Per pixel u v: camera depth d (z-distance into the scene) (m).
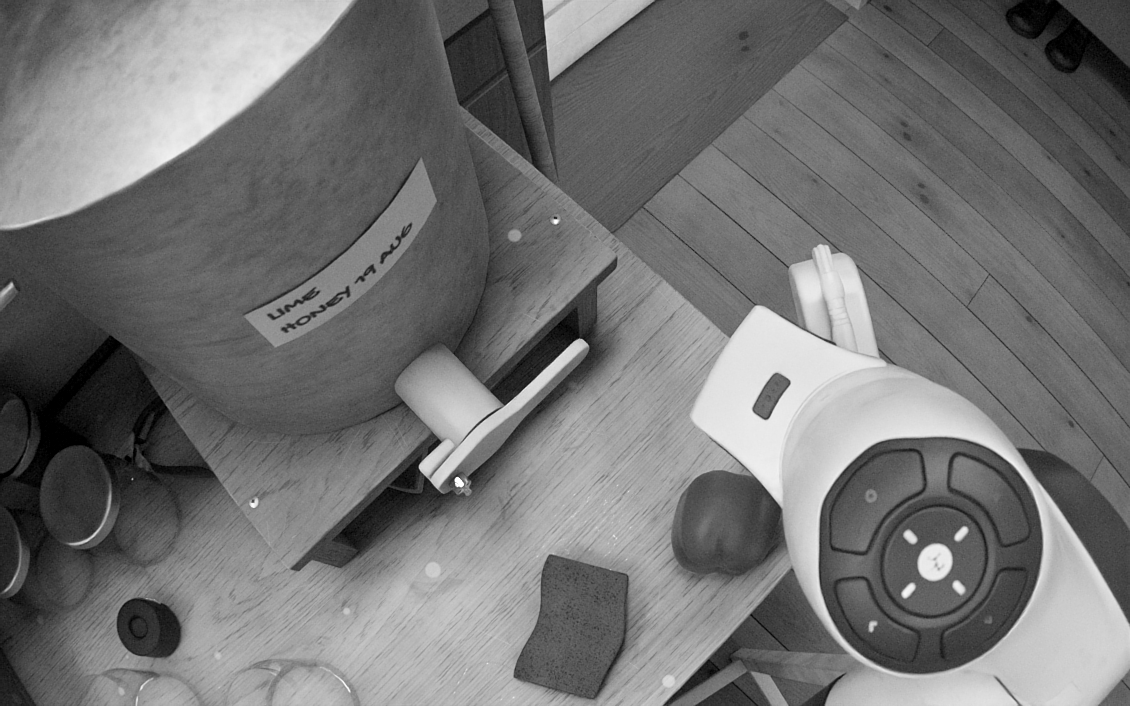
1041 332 1.493
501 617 0.617
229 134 0.242
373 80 0.289
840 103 1.700
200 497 0.661
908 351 1.498
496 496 0.650
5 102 0.238
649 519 0.637
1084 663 0.206
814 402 0.323
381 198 0.340
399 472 0.516
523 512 0.644
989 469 0.195
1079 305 1.507
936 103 1.694
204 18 0.240
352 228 0.335
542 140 0.906
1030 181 1.616
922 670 0.198
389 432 0.511
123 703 0.598
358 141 0.301
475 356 0.525
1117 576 0.212
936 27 1.777
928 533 0.200
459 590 0.626
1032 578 0.187
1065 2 1.499
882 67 1.733
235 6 0.241
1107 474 1.377
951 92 1.705
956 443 0.202
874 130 1.673
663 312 0.695
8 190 0.228
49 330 0.631
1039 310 1.510
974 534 0.194
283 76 0.235
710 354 0.680
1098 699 0.214
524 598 0.621
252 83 0.233
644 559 0.626
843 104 1.699
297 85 0.251
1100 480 1.375
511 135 1.044
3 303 0.289
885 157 1.648
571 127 1.702
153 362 0.397
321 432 0.507
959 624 0.193
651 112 1.705
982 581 0.192
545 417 0.670
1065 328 1.492
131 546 0.648
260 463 0.509
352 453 0.508
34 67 0.239
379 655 0.610
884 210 1.604
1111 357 1.462
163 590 0.633
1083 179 1.614
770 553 0.621
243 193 0.269
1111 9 1.380
